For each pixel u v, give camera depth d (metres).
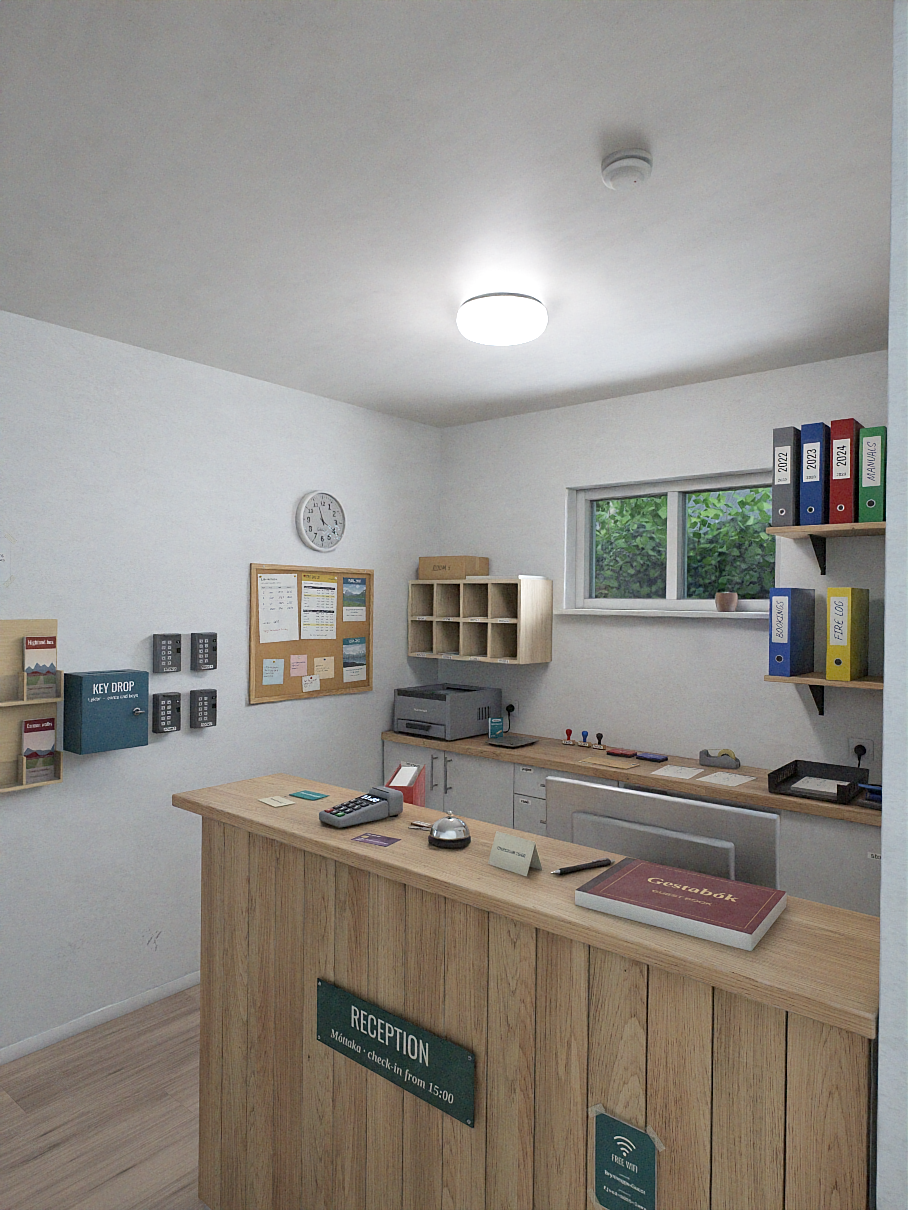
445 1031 1.423
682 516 3.513
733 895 1.215
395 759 3.853
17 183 1.777
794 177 1.715
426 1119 1.452
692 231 1.970
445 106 1.483
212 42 1.319
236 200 1.842
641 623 3.485
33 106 1.497
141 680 2.803
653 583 5.013
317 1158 1.651
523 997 1.312
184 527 3.082
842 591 2.673
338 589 3.690
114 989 2.886
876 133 1.552
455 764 3.604
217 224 1.961
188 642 3.102
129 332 2.768
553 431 3.788
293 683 3.492
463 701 3.697
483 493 4.064
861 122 1.517
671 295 2.380
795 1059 1.031
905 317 0.890
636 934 1.124
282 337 2.803
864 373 2.907
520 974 1.316
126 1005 2.910
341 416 3.705
